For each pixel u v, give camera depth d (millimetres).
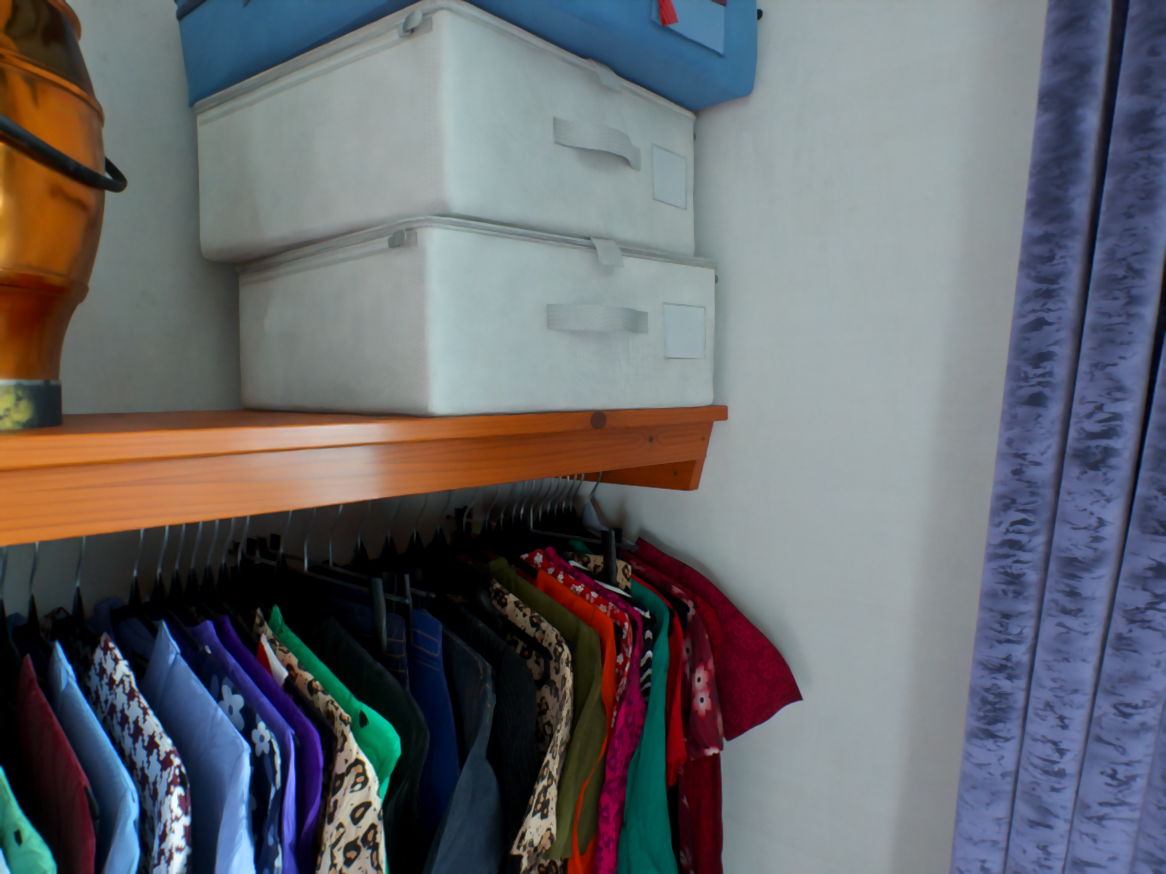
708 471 1101
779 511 1031
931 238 886
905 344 912
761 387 1039
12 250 562
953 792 901
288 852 615
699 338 1001
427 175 730
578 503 1269
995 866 714
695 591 1035
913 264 901
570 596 928
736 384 1064
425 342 741
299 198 848
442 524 1364
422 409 750
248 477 625
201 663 678
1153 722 635
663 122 981
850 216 947
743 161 1039
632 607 926
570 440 882
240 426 607
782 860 1054
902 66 898
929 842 922
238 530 1112
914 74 889
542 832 742
